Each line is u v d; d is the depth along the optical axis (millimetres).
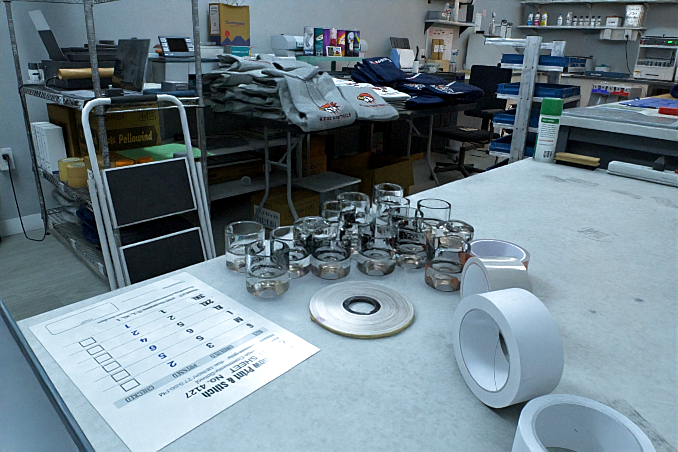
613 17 5661
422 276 708
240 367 492
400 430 417
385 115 2456
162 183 1832
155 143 2337
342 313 591
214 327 561
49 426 252
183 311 592
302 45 3417
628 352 535
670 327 587
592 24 5878
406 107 2890
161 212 1831
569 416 388
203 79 2675
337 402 449
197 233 1950
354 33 3669
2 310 339
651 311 624
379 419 429
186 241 1916
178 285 656
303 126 2162
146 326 557
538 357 400
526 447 342
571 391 470
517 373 398
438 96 3092
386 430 416
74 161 2258
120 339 530
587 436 387
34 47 2570
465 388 472
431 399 456
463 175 4065
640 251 823
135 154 2147
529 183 1241
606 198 1133
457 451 395
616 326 587
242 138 3317
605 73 5506
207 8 3248
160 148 2283
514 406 448
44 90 2130
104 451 382
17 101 2583
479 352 484
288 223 2852
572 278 714
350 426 420
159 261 1837
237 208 3306
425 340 550
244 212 3231
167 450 386
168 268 1864
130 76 1960
